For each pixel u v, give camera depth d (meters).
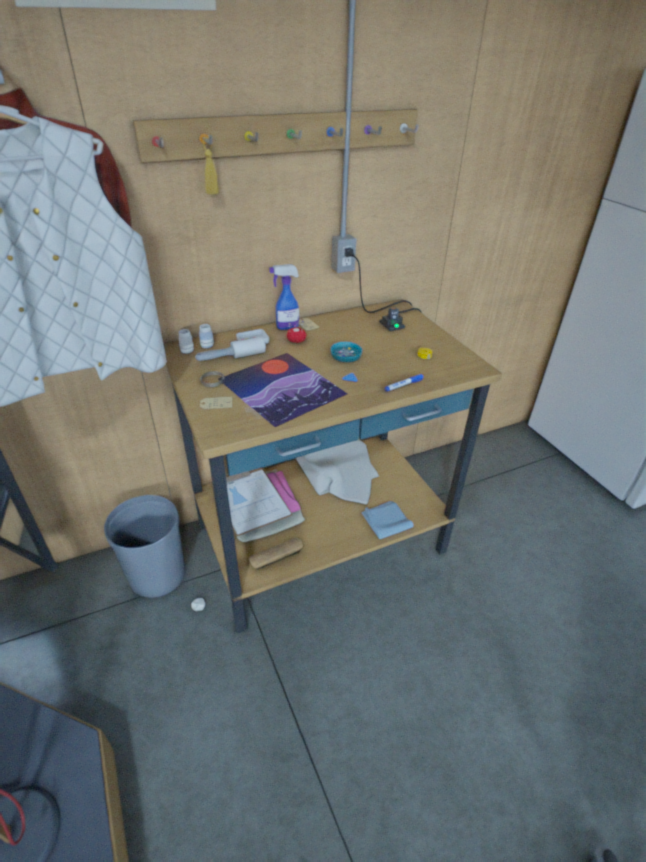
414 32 1.514
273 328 1.830
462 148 1.798
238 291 1.758
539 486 2.516
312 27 1.400
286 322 1.802
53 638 1.849
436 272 2.065
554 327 2.572
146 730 1.614
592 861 1.349
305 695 1.711
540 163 1.970
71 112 1.289
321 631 1.894
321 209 1.713
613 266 2.144
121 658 1.797
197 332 1.782
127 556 1.819
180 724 1.631
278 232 1.697
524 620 1.943
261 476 2.142
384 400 1.492
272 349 1.712
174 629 1.888
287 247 1.740
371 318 1.907
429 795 1.490
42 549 1.701
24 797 1.310
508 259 2.185
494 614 1.961
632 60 1.875
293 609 1.963
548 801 1.482
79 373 1.690
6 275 1.134
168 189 1.485
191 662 1.792
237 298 1.771
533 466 2.630
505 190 1.975
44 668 1.762
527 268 2.261
